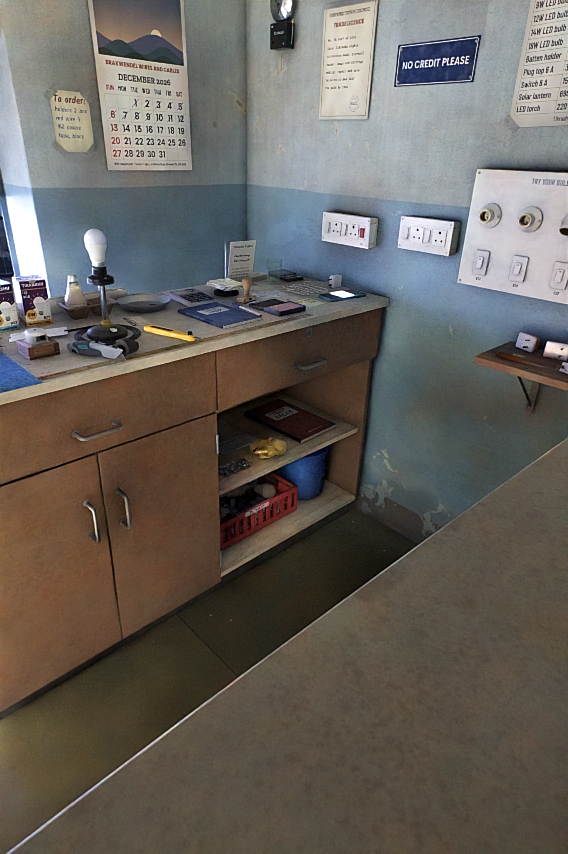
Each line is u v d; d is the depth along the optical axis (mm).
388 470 2130
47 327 1476
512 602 162
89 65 1714
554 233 1419
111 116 1798
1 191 1896
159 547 1561
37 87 1641
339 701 132
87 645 1505
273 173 2121
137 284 2065
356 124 1798
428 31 1553
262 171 2160
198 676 1584
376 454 2152
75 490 1309
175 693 1535
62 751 1390
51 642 1419
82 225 1857
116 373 1258
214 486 1627
